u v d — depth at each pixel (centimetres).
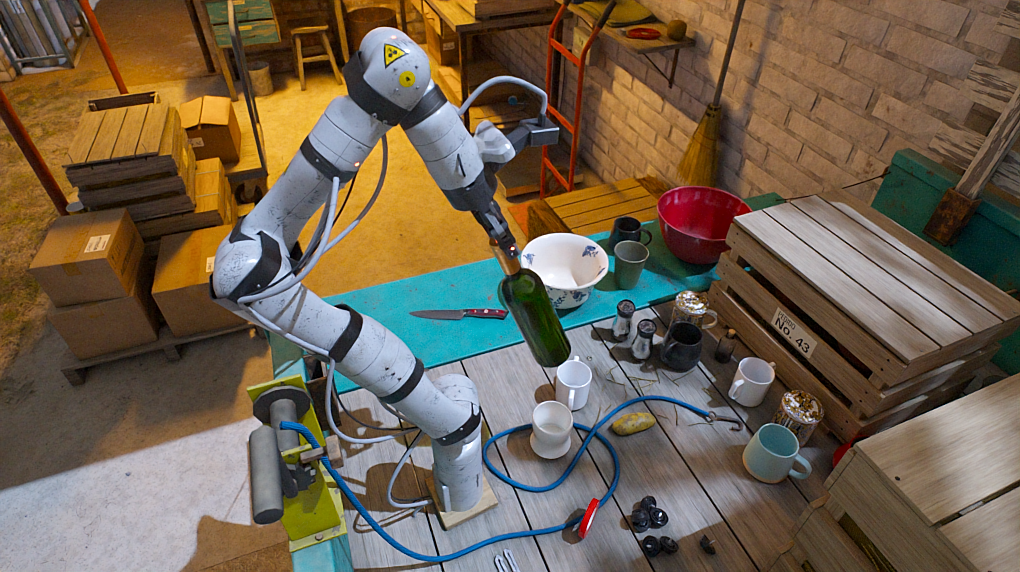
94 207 244.1
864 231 137.4
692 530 114.5
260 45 472.5
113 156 234.0
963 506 70.1
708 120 242.0
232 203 305.7
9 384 240.6
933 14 157.0
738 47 228.0
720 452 127.6
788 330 133.6
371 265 299.8
